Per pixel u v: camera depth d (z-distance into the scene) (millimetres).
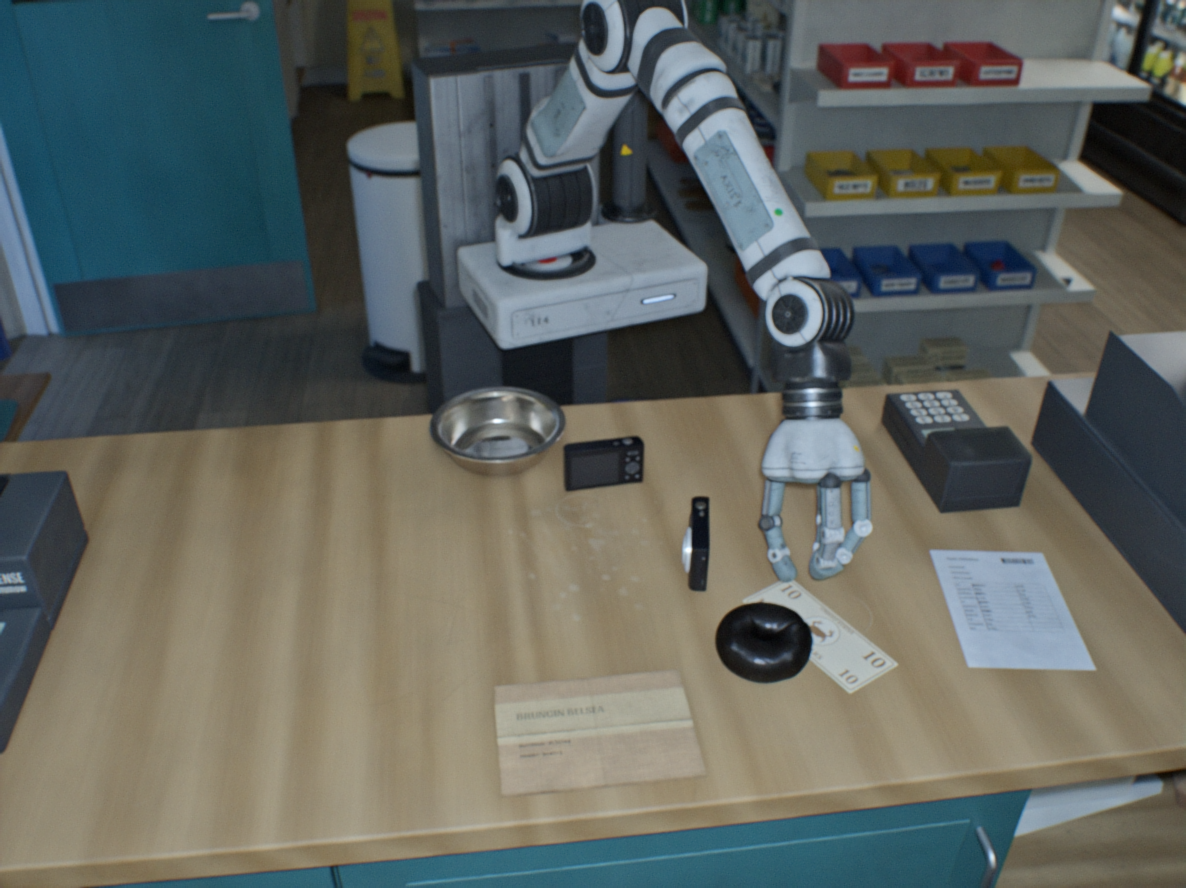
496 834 895
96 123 3170
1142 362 1127
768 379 3045
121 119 3180
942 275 2752
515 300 1469
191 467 1316
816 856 1001
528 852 946
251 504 1254
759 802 916
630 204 1689
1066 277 2830
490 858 944
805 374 1033
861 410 1430
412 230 3038
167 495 1268
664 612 1105
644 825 913
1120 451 1174
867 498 1055
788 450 1041
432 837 887
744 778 930
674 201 4175
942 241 2980
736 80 3282
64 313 3464
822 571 1050
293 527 1219
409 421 1404
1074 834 1366
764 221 1053
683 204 4149
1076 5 2654
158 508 1247
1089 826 1376
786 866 1003
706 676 1030
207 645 1061
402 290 3143
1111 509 1185
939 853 1025
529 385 1800
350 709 994
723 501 1262
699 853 975
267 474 1305
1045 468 1320
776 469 1044
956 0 2613
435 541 1199
